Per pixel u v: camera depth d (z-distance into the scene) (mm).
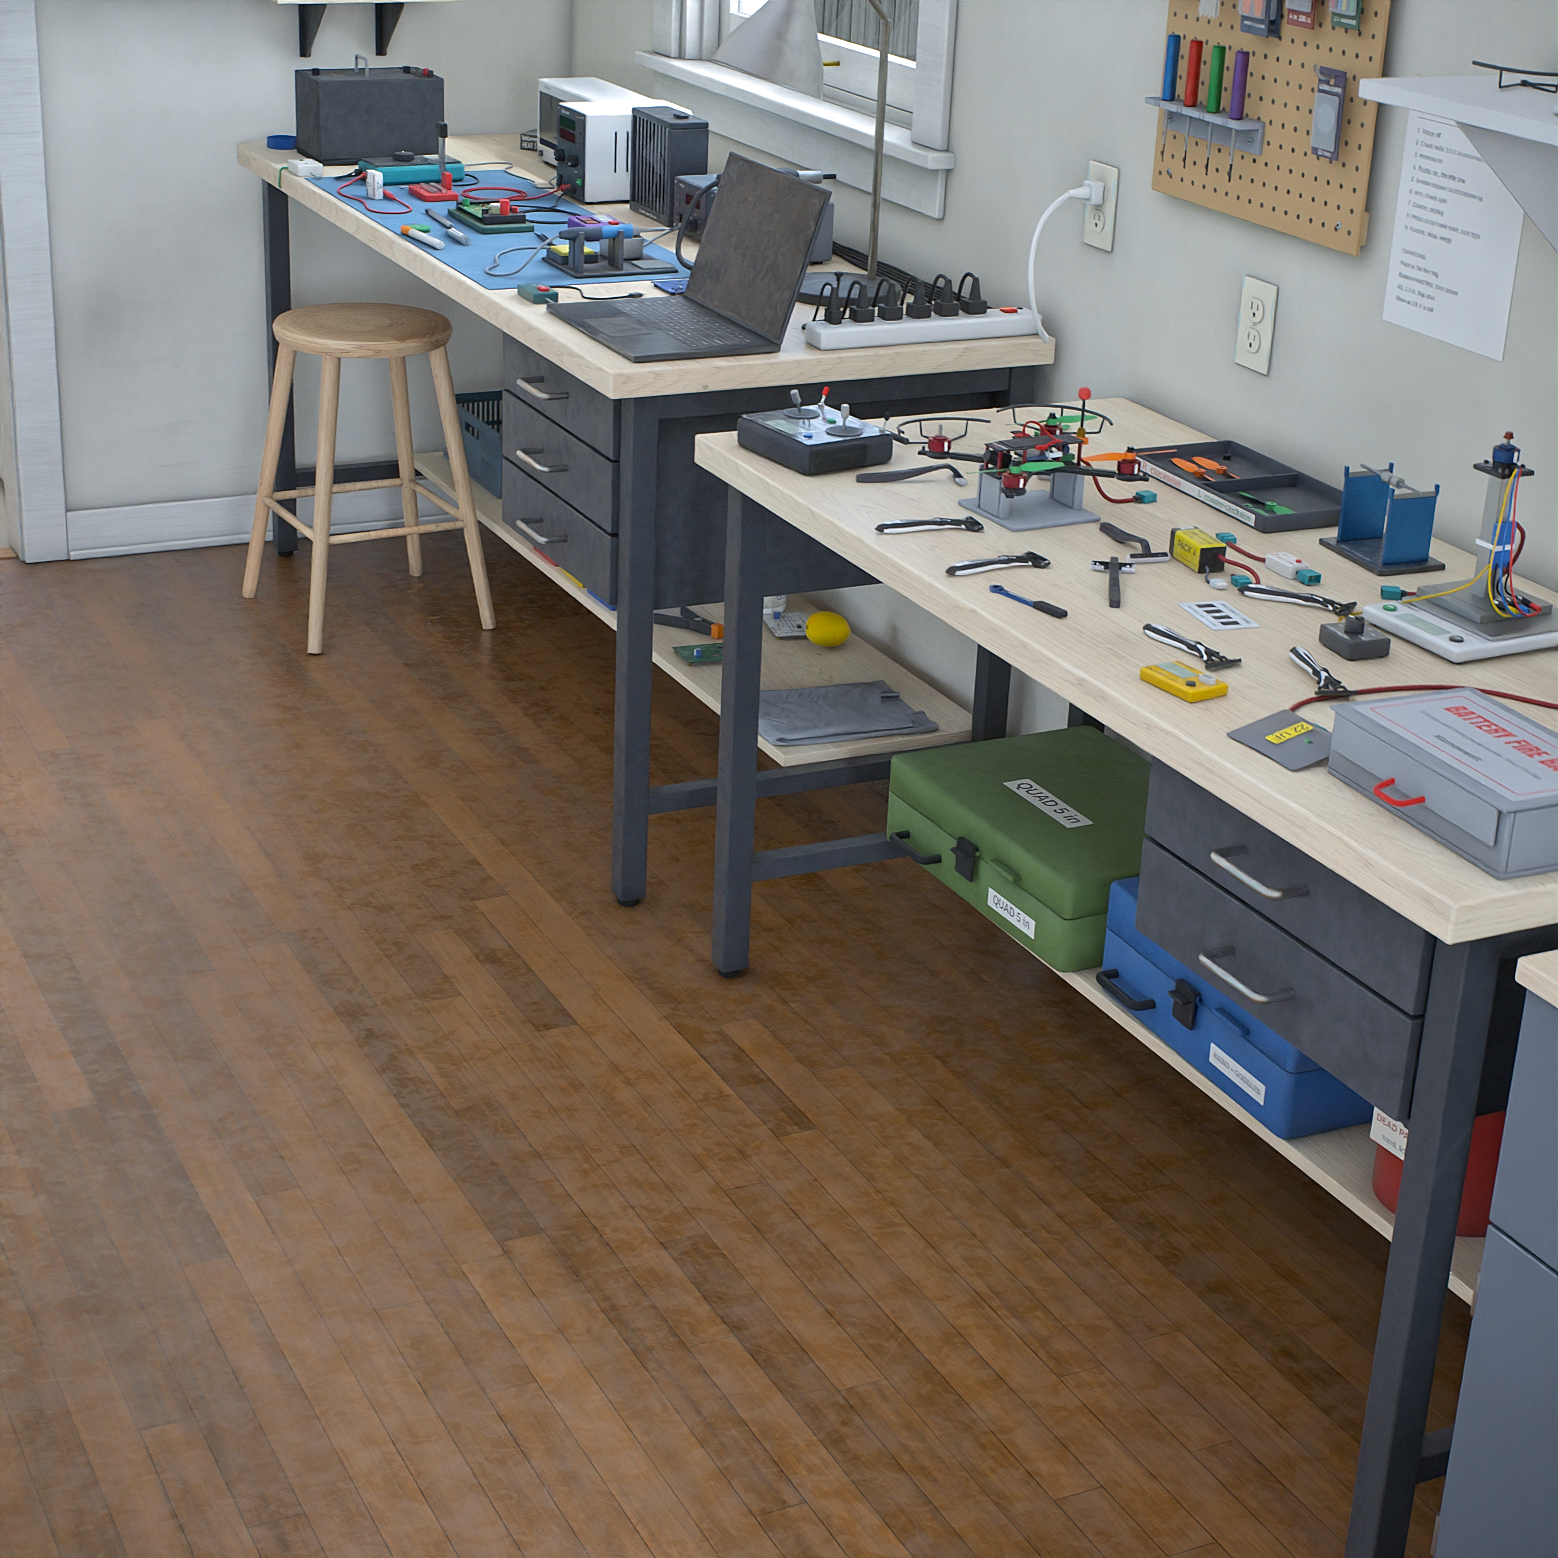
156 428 5248
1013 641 2789
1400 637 2821
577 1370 2847
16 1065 3398
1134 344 3692
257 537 5028
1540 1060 2215
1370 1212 2856
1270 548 3091
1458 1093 2321
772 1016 3608
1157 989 3180
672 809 3877
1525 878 2261
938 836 3561
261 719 4518
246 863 3986
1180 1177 3266
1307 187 3272
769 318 3718
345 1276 2992
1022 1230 3140
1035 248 3684
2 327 5074
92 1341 2858
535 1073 3436
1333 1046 2434
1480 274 3048
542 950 3761
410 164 4699
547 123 4918
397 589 5167
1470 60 3017
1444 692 2477
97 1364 2820
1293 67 3265
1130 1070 3511
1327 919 2417
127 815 4129
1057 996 3698
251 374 5294
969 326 3800
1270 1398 2854
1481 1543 2371
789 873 3687
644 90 5045
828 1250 3083
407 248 4234
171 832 4077
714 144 4803
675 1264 3042
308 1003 3586
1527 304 2986
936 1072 3484
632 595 3714
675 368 3596
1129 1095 3449
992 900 3457
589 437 3737
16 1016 3517
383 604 5083
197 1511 2607
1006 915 3431
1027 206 3892
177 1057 3435
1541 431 2993
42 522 5197
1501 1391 2318
